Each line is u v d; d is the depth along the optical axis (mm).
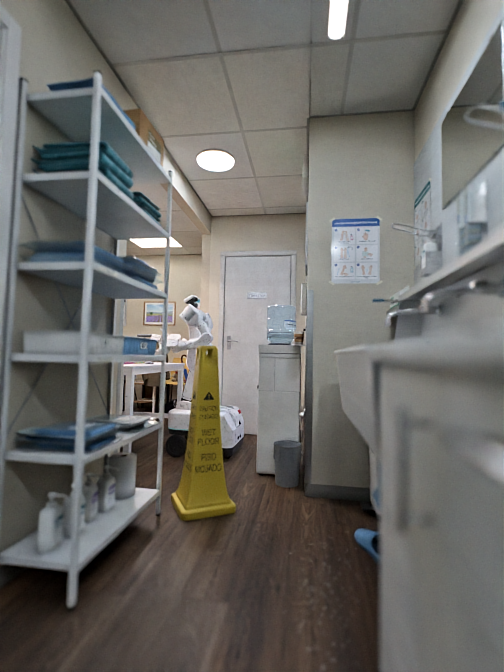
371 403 979
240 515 2003
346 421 2288
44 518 1344
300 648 1103
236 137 2684
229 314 4135
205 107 2364
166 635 1142
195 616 1227
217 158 2902
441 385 477
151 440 3667
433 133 1962
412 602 591
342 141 2402
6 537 1375
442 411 472
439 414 483
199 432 2044
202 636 1141
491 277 1212
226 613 1244
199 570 1487
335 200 2385
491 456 263
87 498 1578
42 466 1558
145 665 1031
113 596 1318
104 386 2030
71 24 1709
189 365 3250
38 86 1506
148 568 1493
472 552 384
